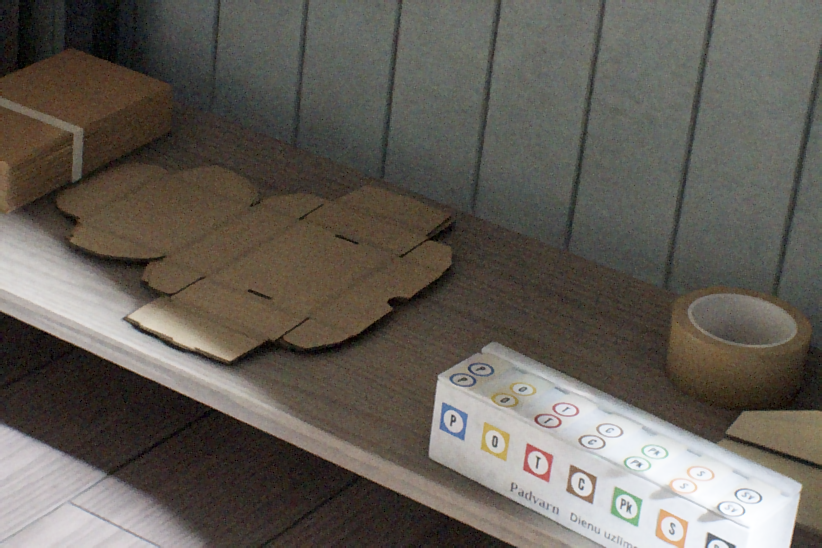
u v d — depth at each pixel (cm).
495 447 163.9
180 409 201.4
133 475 191.9
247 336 179.2
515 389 164.2
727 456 159.1
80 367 205.9
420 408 174.2
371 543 186.8
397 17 205.1
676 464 157.9
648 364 183.3
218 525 186.9
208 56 218.3
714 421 176.8
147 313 181.3
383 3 205.2
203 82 219.7
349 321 182.7
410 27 204.5
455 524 190.3
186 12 218.1
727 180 191.9
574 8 194.6
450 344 183.0
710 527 154.5
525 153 202.1
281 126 216.2
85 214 194.1
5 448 193.6
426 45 204.2
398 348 181.6
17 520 184.8
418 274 190.6
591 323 188.2
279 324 181.2
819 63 184.1
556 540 161.4
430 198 209.4
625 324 188.6
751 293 184.9
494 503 164.1
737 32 186.9
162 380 177.5
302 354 179.4
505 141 202.8
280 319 181.9
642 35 191.9
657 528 157.3
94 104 204.3
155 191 198.9
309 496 191.7
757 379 177.3
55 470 191.4
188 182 201.1
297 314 183.0
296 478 193.9
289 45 212.6
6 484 189.0
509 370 166.7
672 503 155.9
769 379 177.6
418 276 190.3
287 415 171.6
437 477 166.3
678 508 155.7
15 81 206.8
